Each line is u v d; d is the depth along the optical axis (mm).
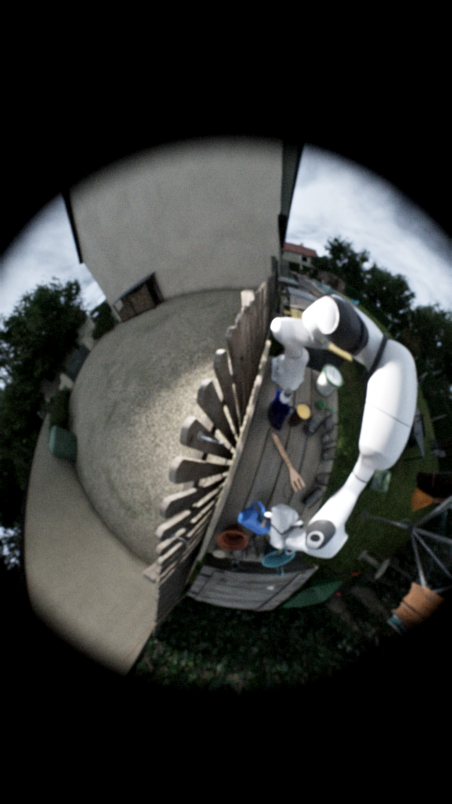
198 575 304
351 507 150
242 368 732
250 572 349
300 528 231
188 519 423
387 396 62
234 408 765
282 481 554
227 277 2335
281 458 589
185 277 2289
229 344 433
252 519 342
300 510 486
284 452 581
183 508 358
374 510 645
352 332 88
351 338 97
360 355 111
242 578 301
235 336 438
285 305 943
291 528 272
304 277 5385
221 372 417
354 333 87
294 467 567
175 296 3218
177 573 296
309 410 506
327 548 102
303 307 855
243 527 492
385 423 67
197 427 353
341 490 213
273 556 381
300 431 618
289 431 632
